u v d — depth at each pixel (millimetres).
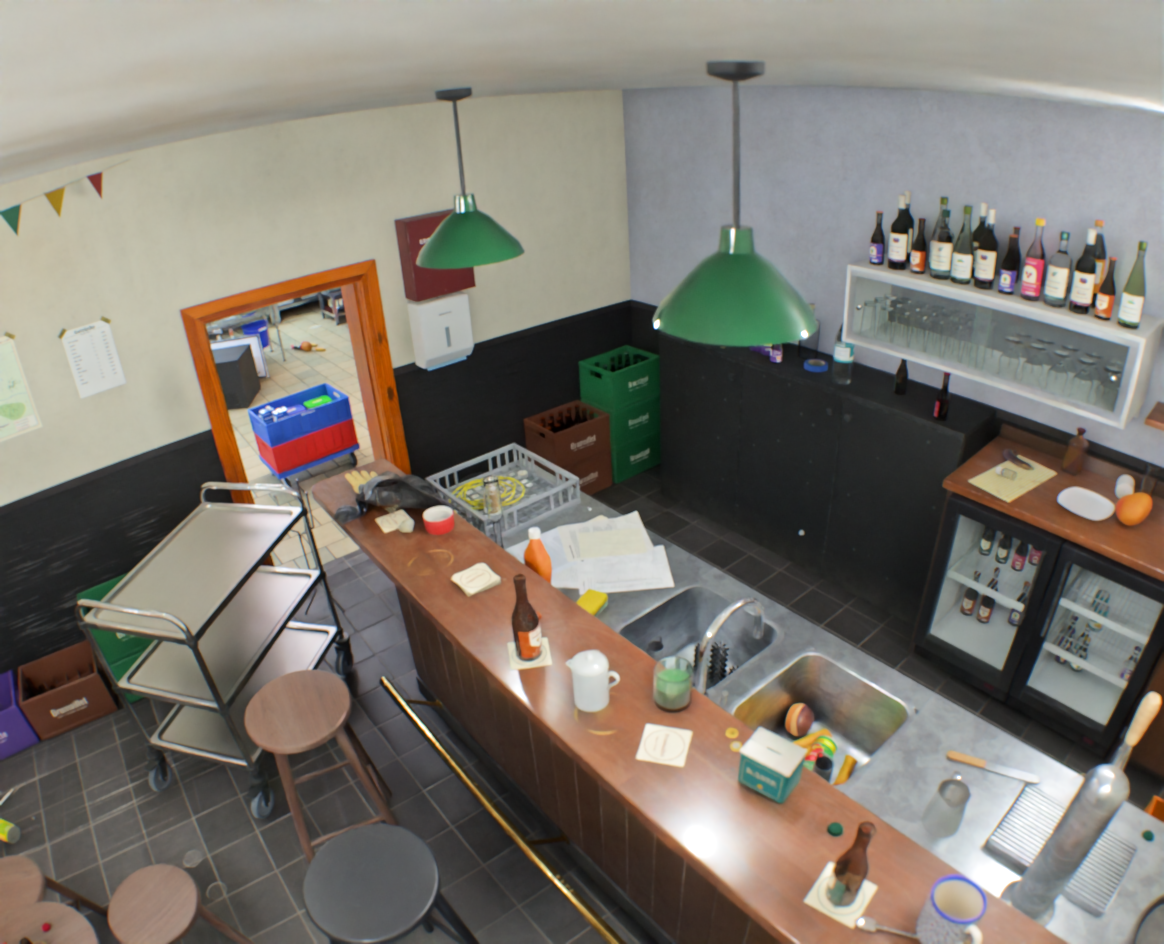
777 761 1217
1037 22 320
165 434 3029
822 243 3246
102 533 2979
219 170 2766
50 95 340
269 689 2070
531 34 493
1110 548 2095
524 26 436
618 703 1494
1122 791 913
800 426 3327
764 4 356
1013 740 1502
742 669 1821
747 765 1251
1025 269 2264
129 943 1568
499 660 1634
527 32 476
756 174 3389
